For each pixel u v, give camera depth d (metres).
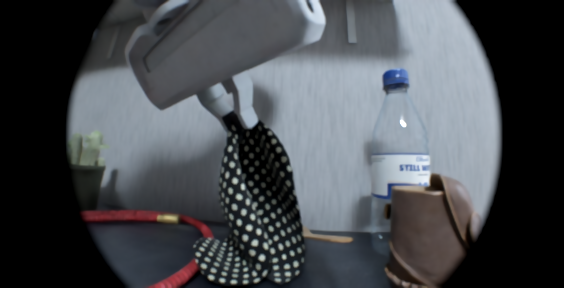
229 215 0.156
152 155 0.339
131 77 0.368
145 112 0.353
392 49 0.324
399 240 0.125
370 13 0.338
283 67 0.338
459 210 0.102
